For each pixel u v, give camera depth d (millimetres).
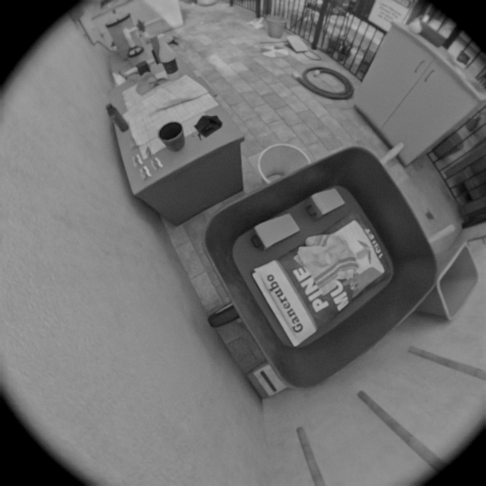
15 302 154
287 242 842
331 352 634
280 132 1407
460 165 1188
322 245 771
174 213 1071
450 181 1390
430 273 620
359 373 803
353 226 806
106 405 213
